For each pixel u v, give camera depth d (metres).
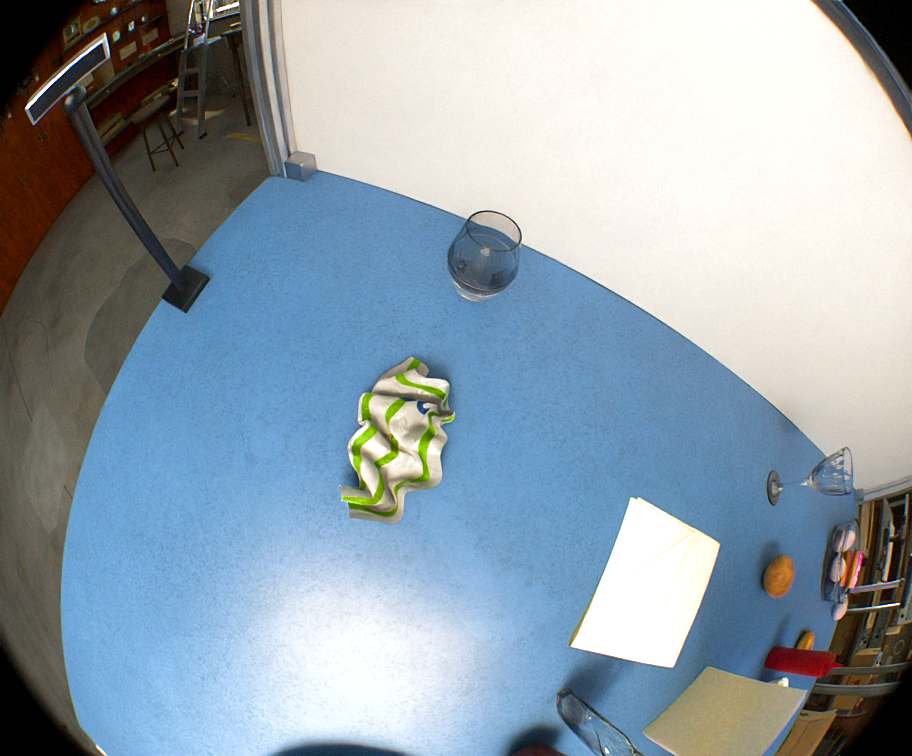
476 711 0.251
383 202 0.454
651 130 0.242
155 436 0.286
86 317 1.032
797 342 0.341
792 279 0.275
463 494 0.339
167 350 0.322
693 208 0.293
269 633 0.247
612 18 0.153
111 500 0.241
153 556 0.238
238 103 1.816
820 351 0.319
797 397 0.424
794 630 0.320
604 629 0.301
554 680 0.276
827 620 0.331
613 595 0.318
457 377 0.381
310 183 0.448
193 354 0.329
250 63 0.242
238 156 1.564
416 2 0.188
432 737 0.229
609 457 0.381
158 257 0.271
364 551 0.301
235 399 0.325
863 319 0.219
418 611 0.289
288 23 0.213
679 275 0.385
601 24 0.163
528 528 0.337
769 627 0.321
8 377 0.681
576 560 0.332
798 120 0.125
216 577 0.254
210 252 0.378
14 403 0.677
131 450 0.271
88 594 0.174
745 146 0.194
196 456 0.294
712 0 0.080
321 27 0.223
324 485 0.316
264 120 0.340
